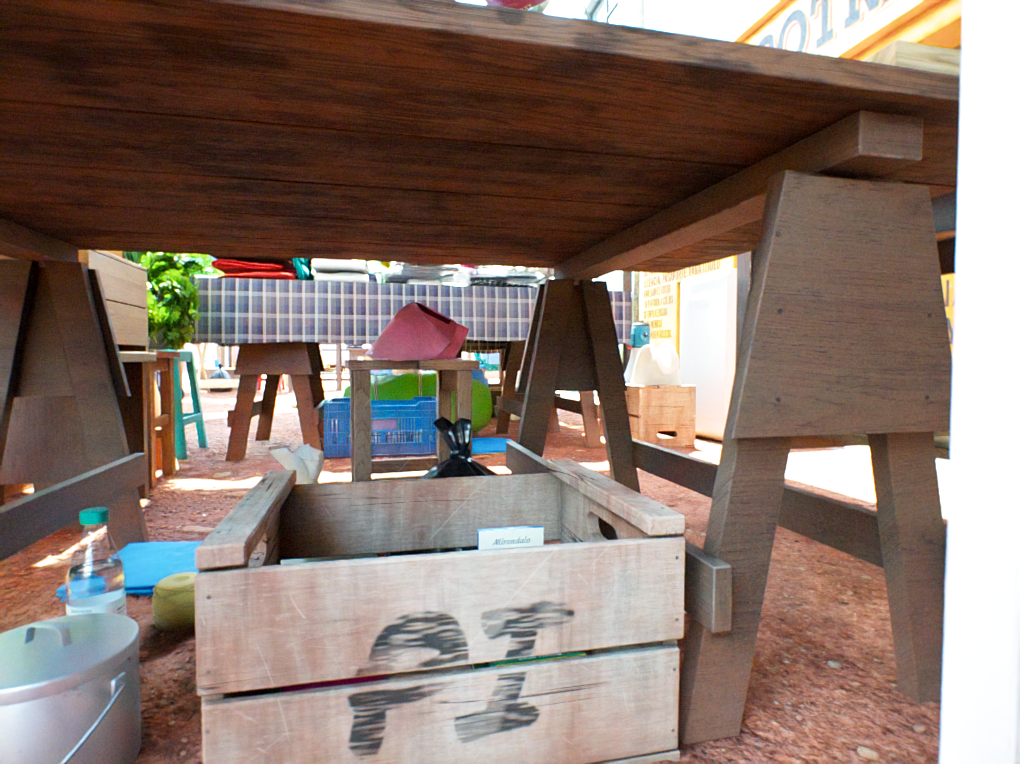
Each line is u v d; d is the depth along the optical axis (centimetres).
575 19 45.2
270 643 48.2
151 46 44.9
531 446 141.8
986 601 24.3
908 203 62.0
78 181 79.0
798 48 336.5
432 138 63.8
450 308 236.2
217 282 216.8
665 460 131.5
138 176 76.8
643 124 59.7
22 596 97.9
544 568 53.6
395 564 50.4
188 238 116.2
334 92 52.7
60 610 92.4
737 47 48.5
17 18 41.1
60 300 117.5
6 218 99.6
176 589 84.6
